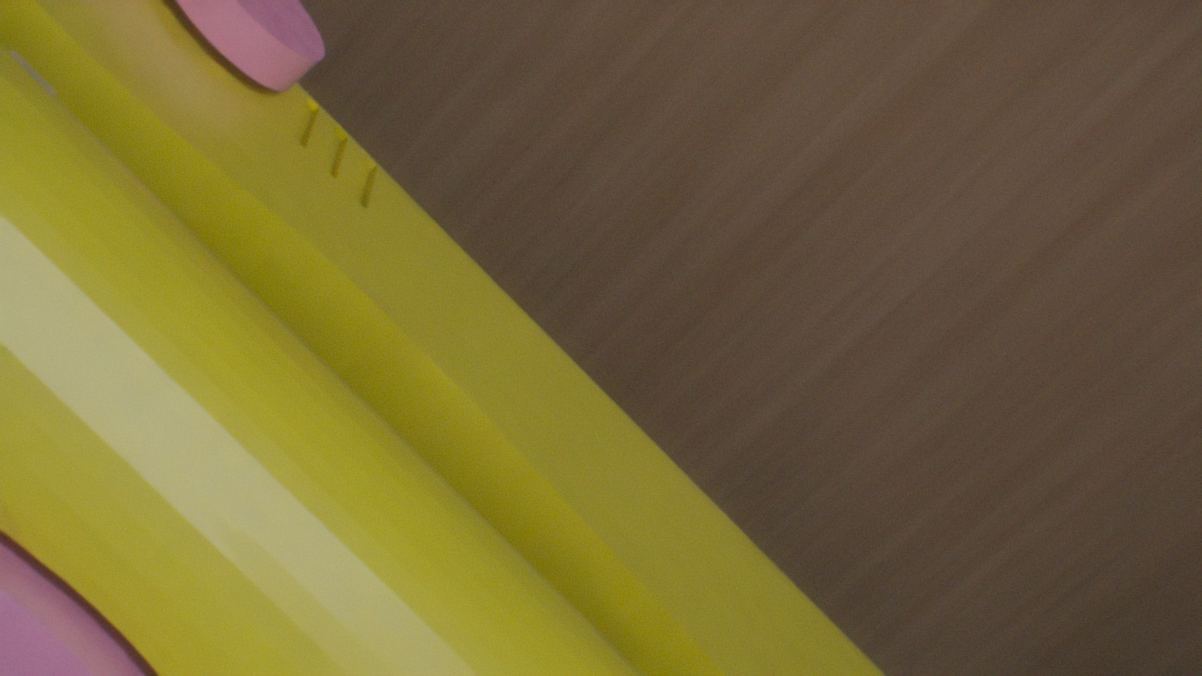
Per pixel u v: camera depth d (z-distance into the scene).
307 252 0.147
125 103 0.141
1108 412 0.269
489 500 0.150
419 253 0.158
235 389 0.131
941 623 0.284
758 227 0.274
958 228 0.267
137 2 0.150
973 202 0.266
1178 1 0.252
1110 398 0.269
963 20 0.259
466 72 0.277
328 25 0.280
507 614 0.136
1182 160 0.258
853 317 0.274
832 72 0.265
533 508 0.150
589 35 0.272
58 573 0.128
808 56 0.265
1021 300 0.268
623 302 0.281
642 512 0.158
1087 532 0.275
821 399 0.278
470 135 0.280
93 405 0.128
